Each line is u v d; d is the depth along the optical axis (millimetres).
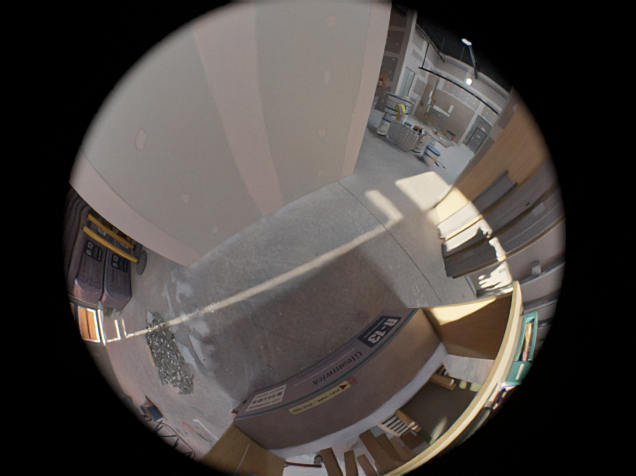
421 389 345
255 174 752
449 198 1065
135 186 256
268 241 1044
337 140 888
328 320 819
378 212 1204
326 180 1237
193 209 623
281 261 981
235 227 990
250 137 542
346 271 966
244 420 221
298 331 781
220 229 896
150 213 405
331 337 768
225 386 518
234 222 945
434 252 1048
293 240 1055
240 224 1004
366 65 370
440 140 2743
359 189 1318
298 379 554
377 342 522
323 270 965
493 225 478
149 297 708
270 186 907
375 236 1095
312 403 318
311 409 301
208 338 685
